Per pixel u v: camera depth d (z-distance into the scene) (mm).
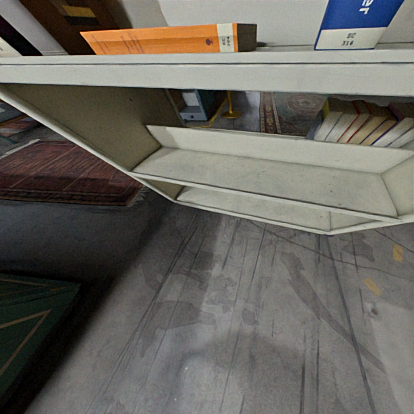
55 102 295
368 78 107
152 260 740
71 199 1037
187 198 774
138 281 679
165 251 769
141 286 665
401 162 379
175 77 140
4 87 236
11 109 1640
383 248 743
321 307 594
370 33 112
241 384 471
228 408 442
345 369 485
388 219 338
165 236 826
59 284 575
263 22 204
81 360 518
